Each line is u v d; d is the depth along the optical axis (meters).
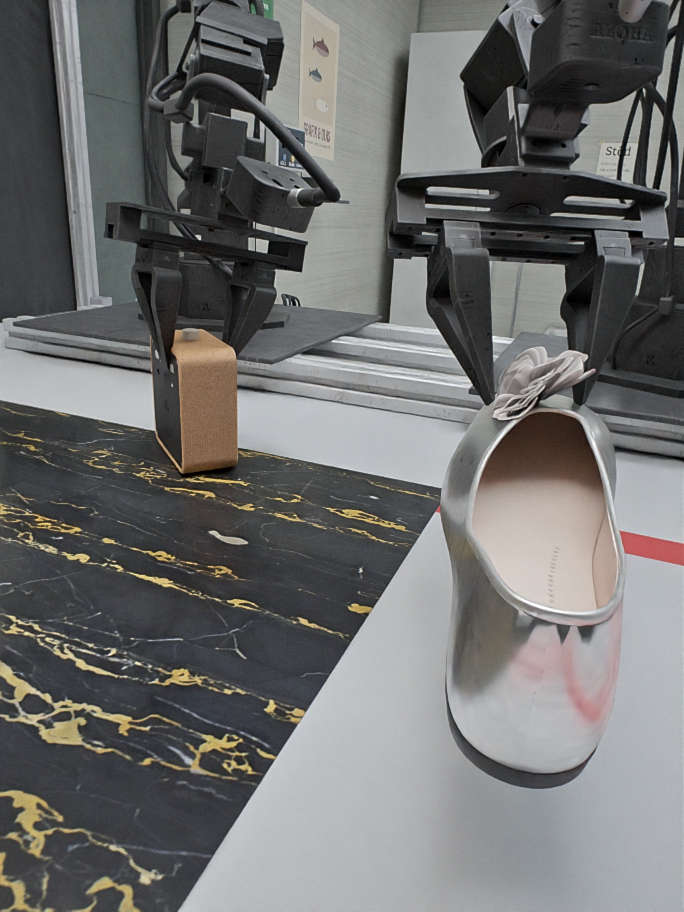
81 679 0.300
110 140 2.166
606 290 0.337
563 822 0.243
